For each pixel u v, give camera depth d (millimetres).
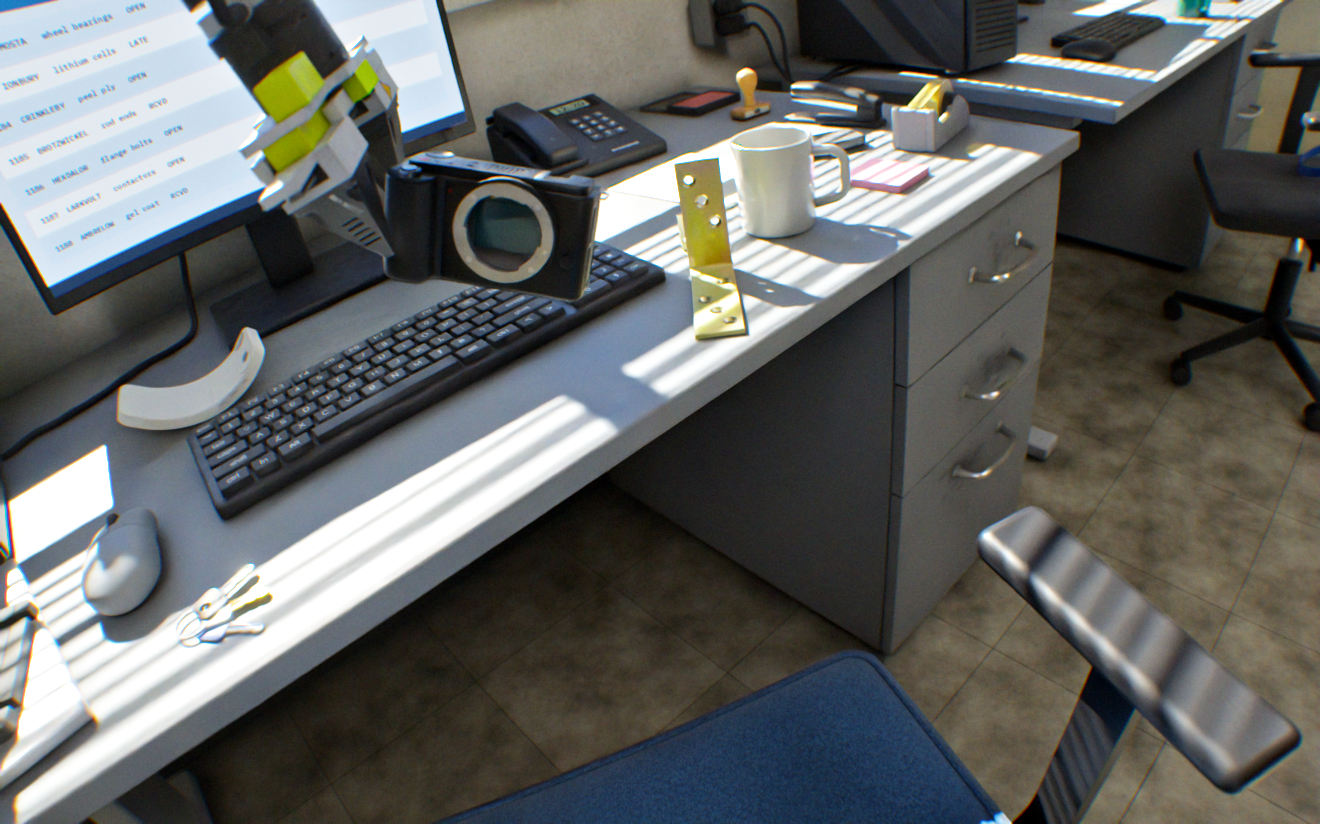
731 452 1189
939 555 1116
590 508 1591
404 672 1307
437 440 562
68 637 443
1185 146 1763
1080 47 1232
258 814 1090
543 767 1114
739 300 647
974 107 1192
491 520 482
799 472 1079
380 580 449
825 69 1376
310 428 572
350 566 463
